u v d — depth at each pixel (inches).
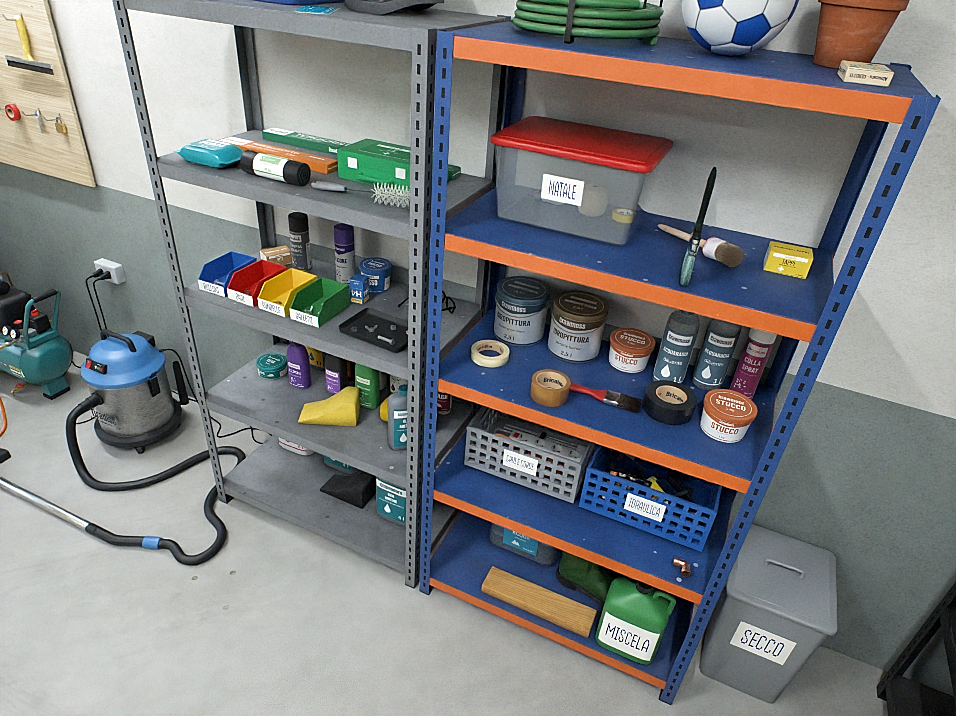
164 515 98.07
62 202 110.70
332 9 59.46
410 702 76.76
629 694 79.43
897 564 76.24
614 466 78.20
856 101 41.61
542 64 48.80
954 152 55.11
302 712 74.93
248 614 85.04
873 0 45.39
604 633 78.74
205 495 102.03
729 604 73.52
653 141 61.15
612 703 78.34
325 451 83.61
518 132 60.51
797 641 71.94
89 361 100.41
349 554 94.32
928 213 58.04
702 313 52.91
